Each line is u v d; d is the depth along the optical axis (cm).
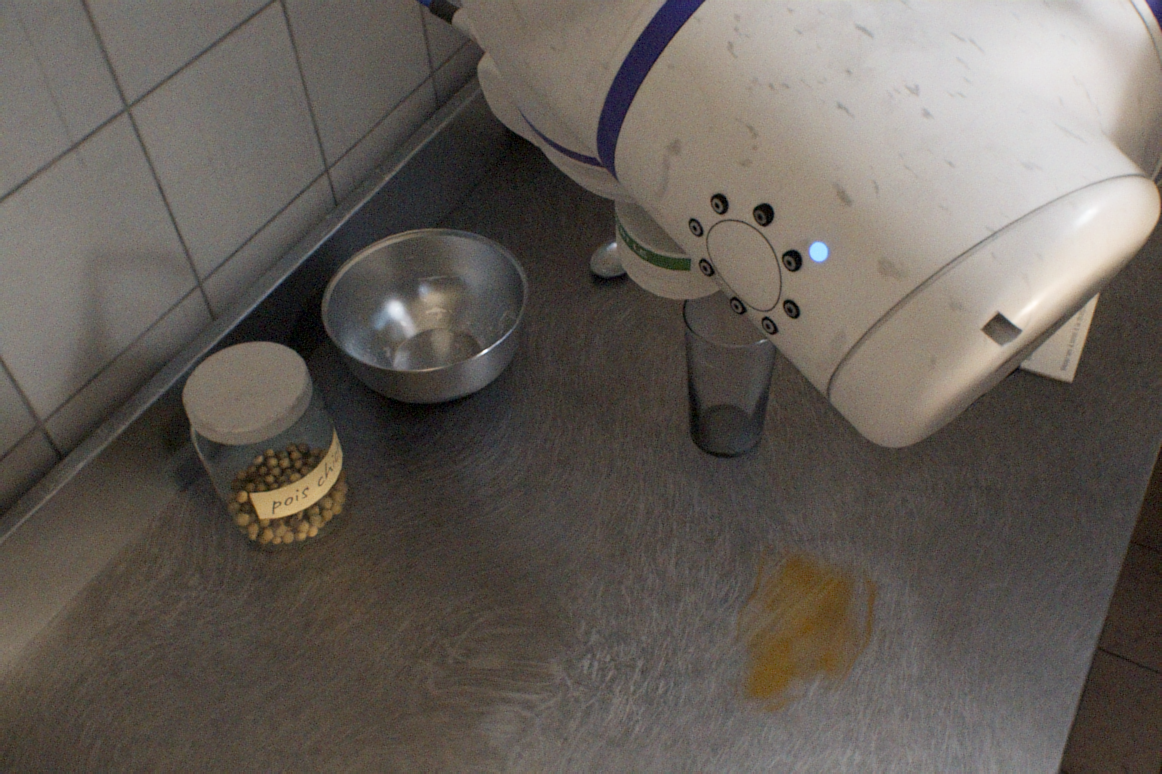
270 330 90.9
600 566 81.5
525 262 103.5
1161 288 97.1
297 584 81.9
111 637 79.9
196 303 87.1
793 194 30.3
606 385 93.0
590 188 47.5
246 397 76.1
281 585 81.9
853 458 86.8
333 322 91.5
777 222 30.7
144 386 83.1
